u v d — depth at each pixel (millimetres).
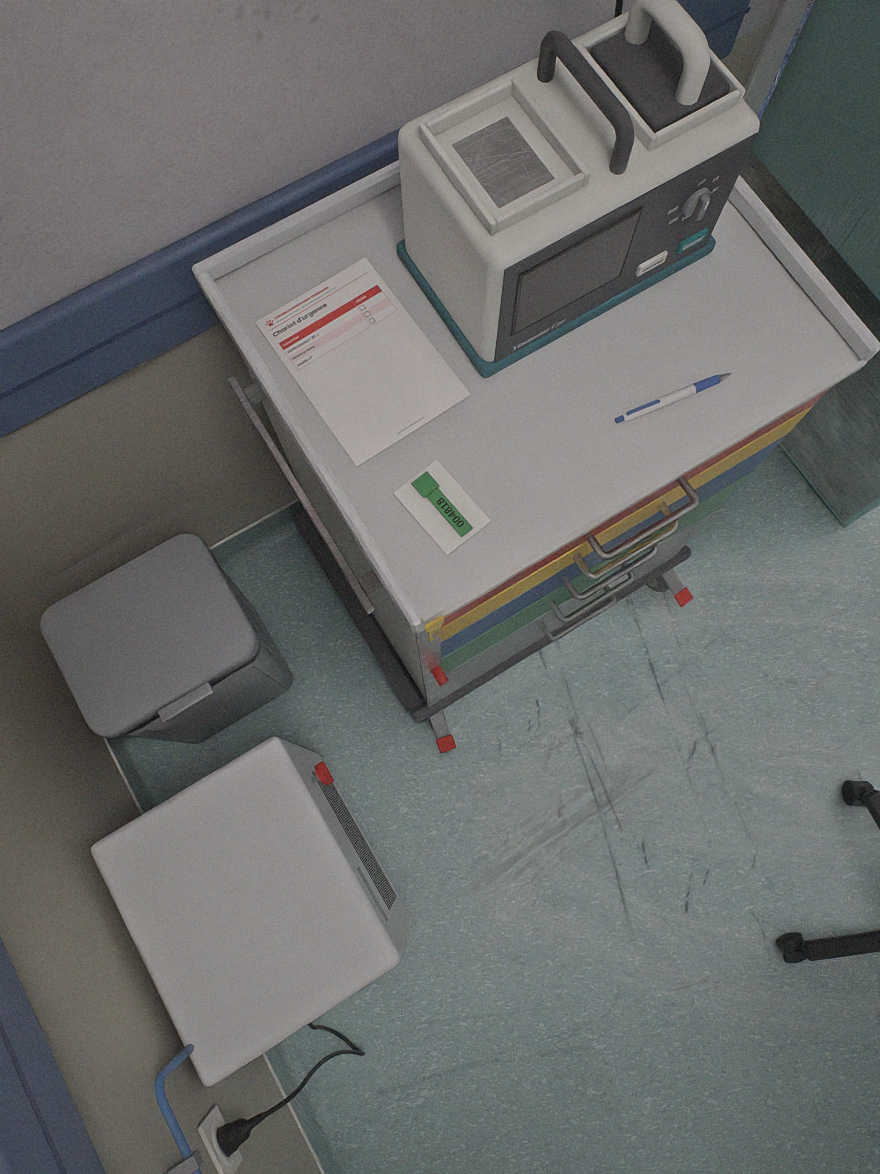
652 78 754
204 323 1067
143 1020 1140
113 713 1283
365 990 1604
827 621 1781
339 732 1727
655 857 1663
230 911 1199
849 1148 1533
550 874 1655
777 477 1864
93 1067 965
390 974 1611
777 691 1744
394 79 921
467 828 1678
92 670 1300
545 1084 1562
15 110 722
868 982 1603
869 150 1263
